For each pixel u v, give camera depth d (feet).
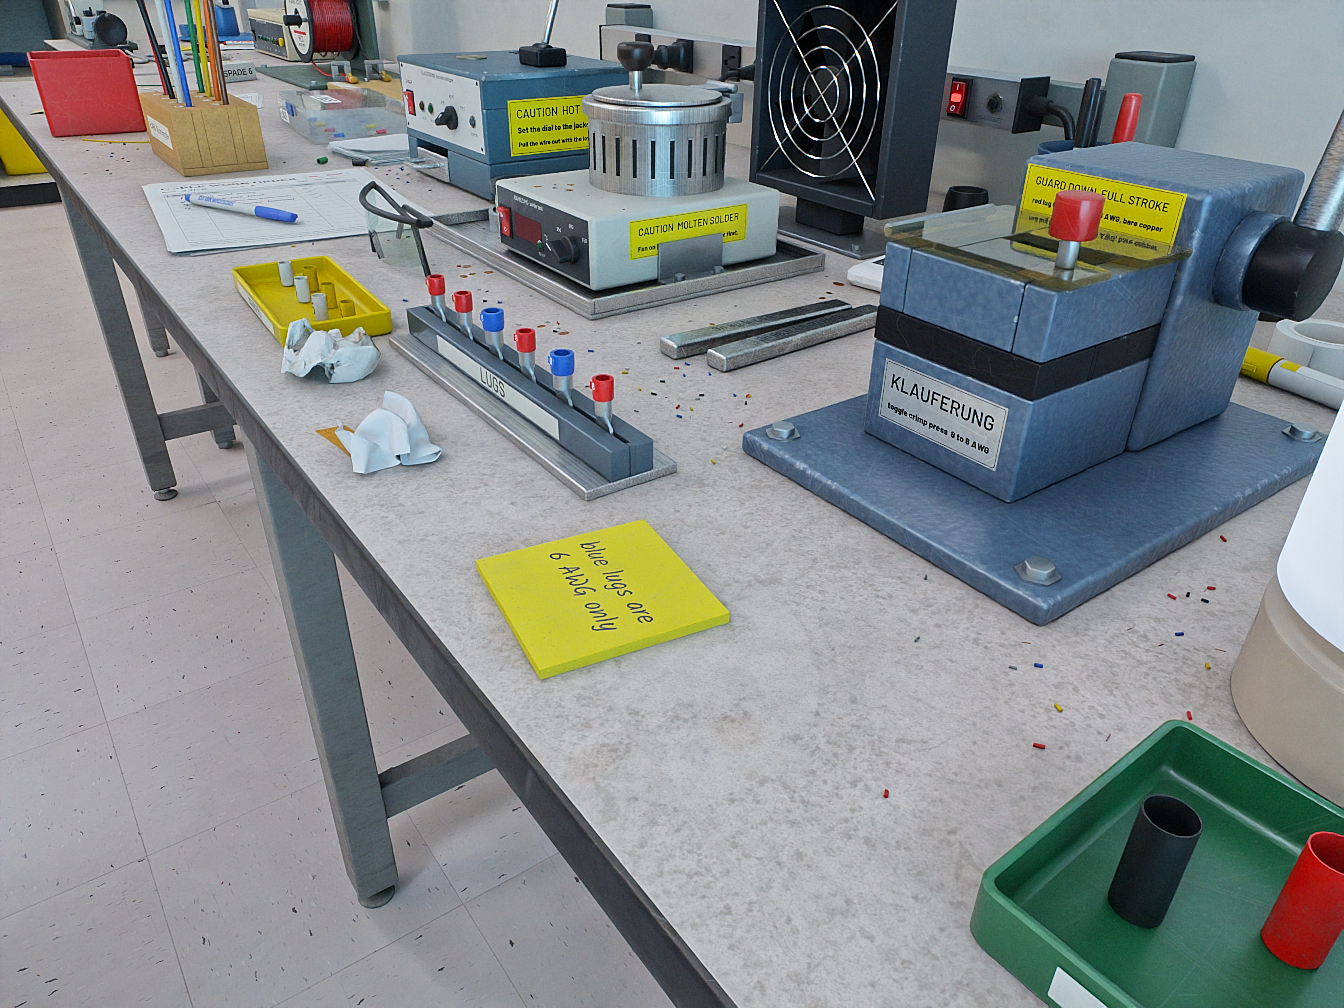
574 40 4.923
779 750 0.997
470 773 3.899
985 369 1.334
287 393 1.761
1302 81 2.380
